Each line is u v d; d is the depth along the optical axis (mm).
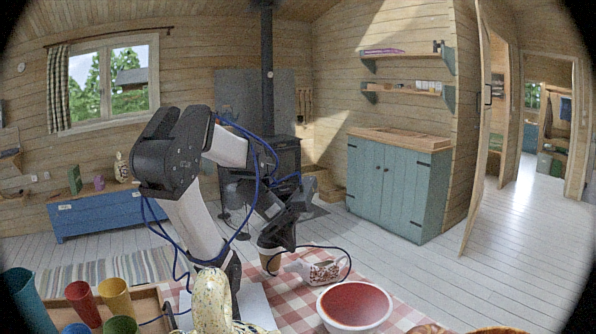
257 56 3136
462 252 1959
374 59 2568
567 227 1902
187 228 419
